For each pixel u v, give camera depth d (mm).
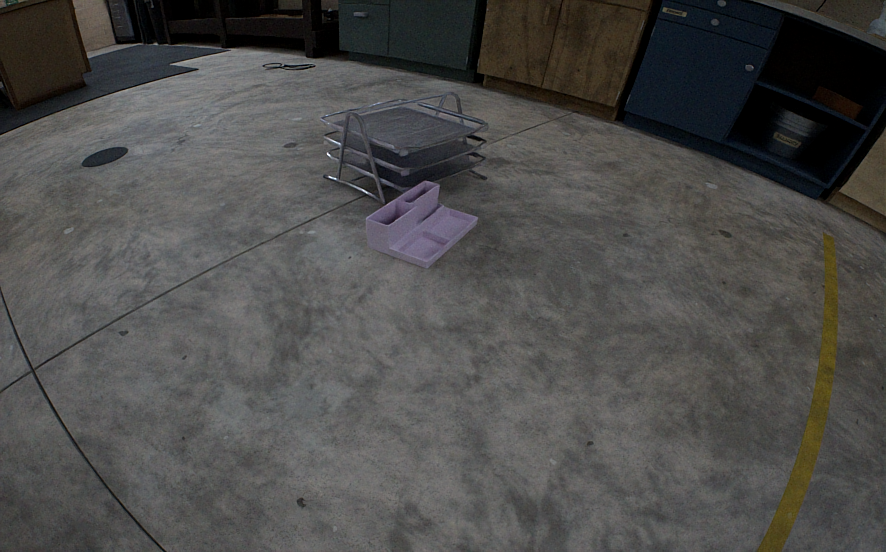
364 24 2021
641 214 1105
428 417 613
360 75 2068
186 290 780
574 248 959
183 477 494
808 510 461
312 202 1042
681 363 713
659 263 940
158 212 983
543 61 1644
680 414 627
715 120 1381
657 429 606
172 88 1931
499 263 900
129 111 1644
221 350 678
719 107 1333
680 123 1485
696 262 955
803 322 811
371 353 700
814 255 1038
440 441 583
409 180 1028
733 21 1046
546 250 946
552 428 607
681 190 1251
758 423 608
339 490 511
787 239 1090
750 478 524
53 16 1602
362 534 462
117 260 833
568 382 675
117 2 3404
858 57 1085
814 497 479
